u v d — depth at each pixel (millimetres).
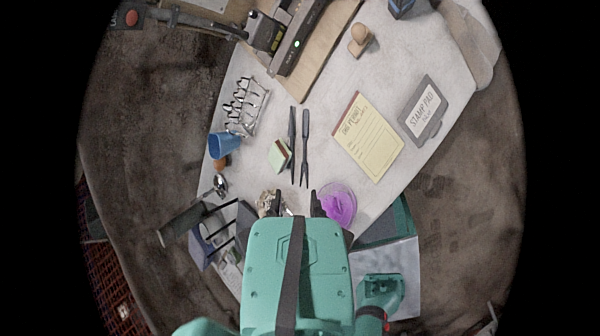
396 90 305
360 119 350
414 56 266
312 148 426
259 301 104
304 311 100
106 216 681
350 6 278
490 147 623
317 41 331
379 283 561
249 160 529
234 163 564
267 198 454
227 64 890
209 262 820
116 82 431
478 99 607
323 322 88
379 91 322
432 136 279
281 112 437
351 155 381
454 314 970
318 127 405
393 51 284
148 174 980
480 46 163
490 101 557
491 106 560
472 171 732
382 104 326
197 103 933
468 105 658
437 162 853
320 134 407
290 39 306
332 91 367
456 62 220
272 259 132
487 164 658
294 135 438
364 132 354
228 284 856
